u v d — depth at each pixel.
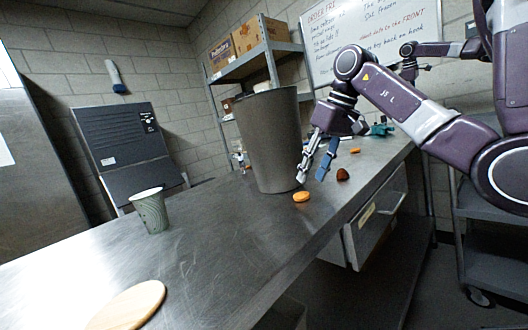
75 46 2.118
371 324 0.837
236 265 0.354
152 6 2.303
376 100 0.376
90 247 0.581
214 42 2.569
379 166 0.666
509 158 0.249
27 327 0.336
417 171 1.467
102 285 0.393
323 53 1.663
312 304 0.979
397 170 0.738
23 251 1.337
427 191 1.376
